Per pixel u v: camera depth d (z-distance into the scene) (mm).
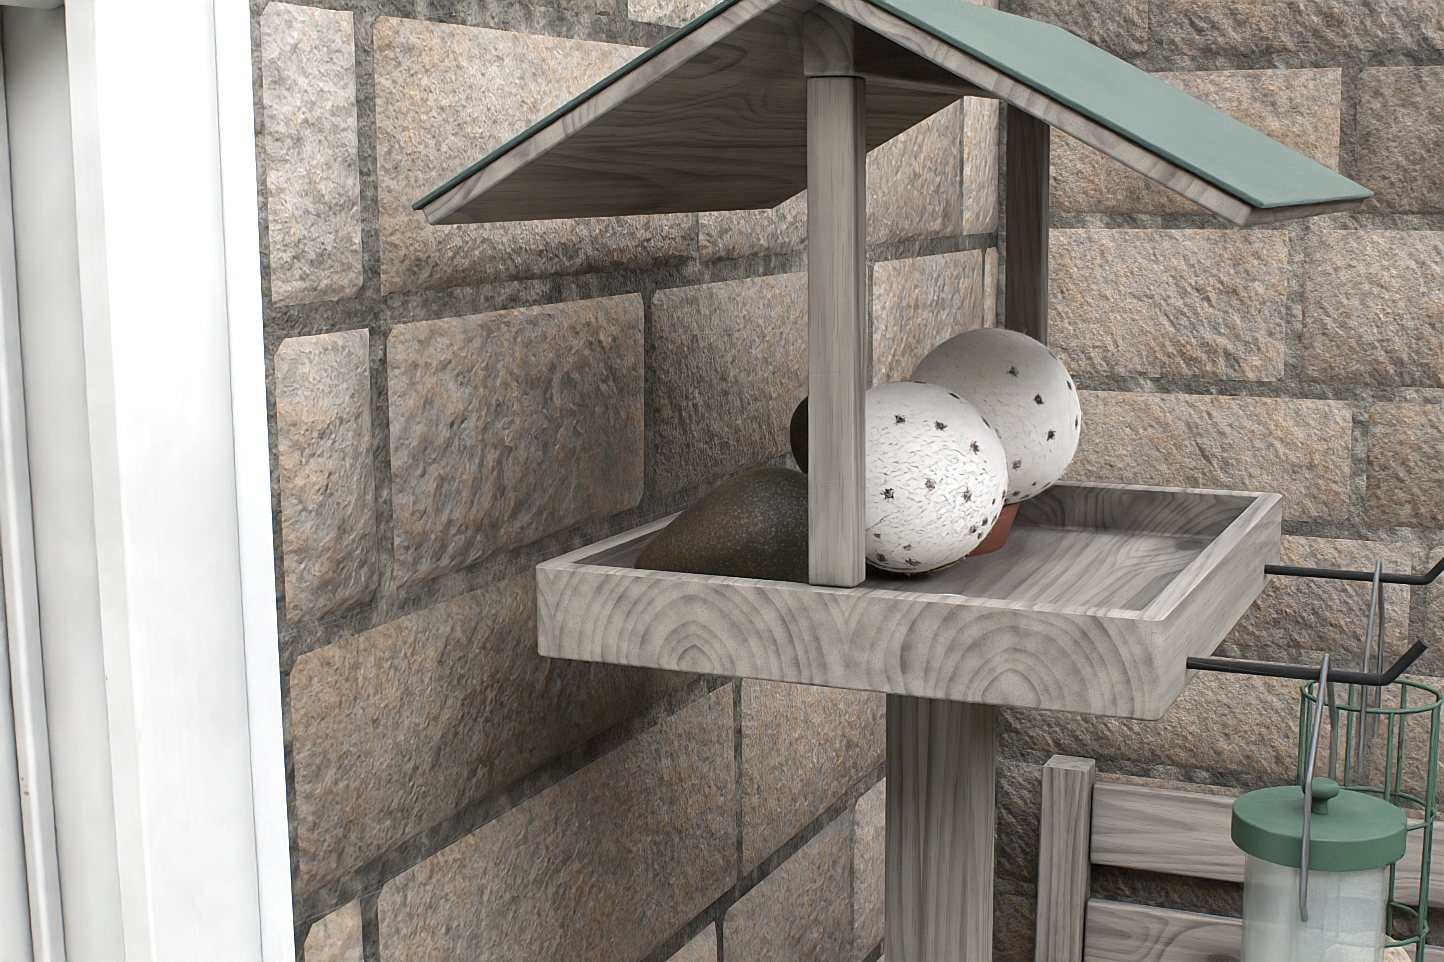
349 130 874
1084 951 1855
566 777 1109
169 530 810
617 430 1131
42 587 829
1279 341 1745
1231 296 1756
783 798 1407
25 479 818
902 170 1572
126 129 771
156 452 800
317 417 863
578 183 922
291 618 860
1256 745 1807
